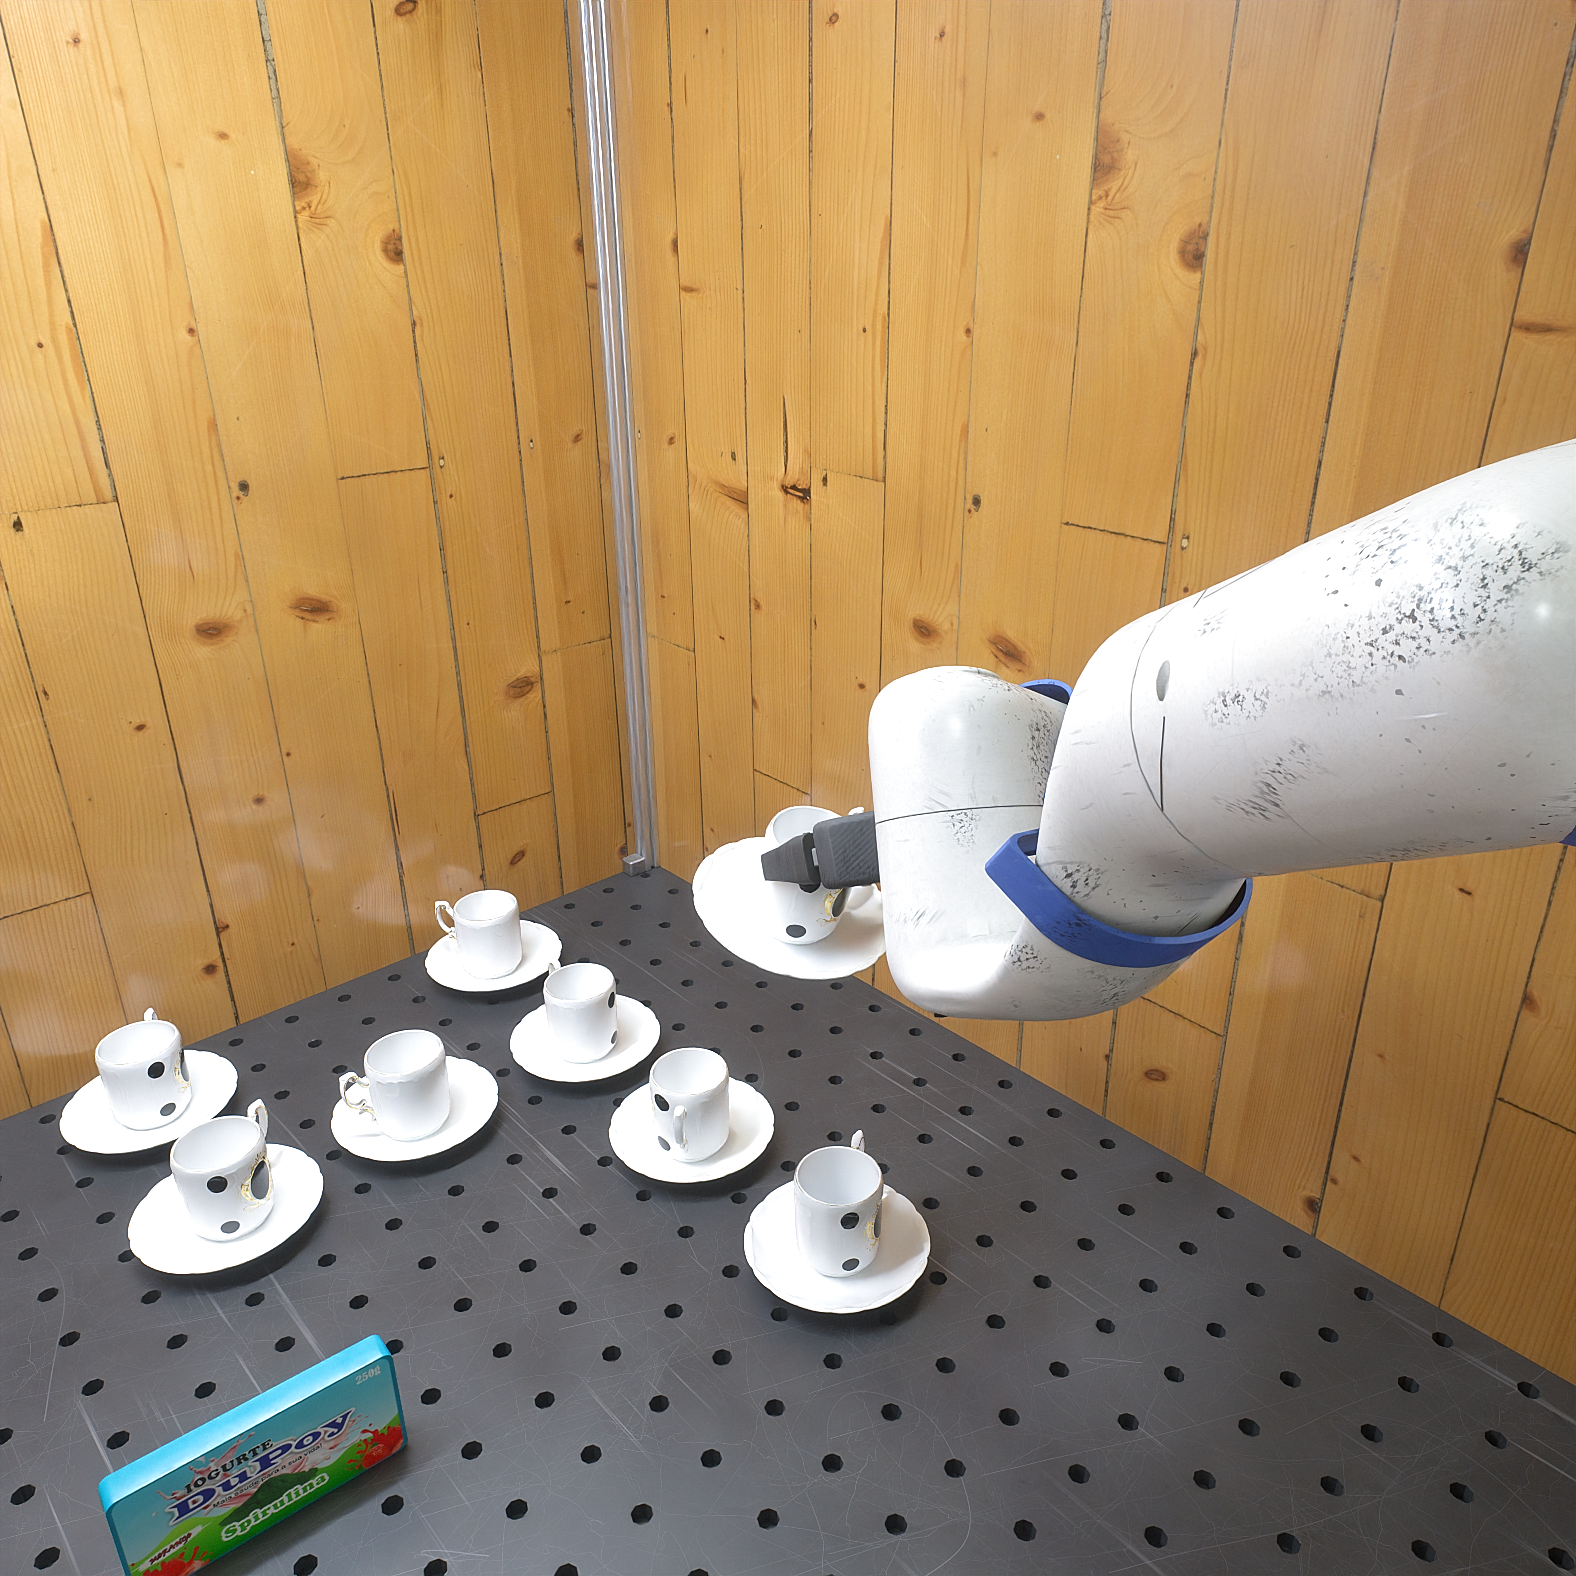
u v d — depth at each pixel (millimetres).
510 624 1215
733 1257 886
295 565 1057
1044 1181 952
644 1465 740
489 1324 835
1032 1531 707
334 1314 844
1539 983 731
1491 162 633
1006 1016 448
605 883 1386
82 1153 994
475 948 1183
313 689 1100
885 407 974
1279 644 292
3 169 847
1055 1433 757
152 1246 885
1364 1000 816
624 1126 992
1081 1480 742
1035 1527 703
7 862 976
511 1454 748
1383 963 799
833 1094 1048
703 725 1279
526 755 1274
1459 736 253
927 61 858
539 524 1203
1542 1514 710
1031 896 396
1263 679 296
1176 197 756
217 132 924
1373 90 663
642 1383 791
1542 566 242
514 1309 846
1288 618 291
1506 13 612
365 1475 737
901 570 1011
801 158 966
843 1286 854
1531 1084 751
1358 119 672
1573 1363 783
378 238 1023
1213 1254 885
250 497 1016
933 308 913
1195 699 319
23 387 890
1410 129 655
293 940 1160
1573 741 242
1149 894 384
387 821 1189
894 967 500
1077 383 842
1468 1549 692
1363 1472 733
